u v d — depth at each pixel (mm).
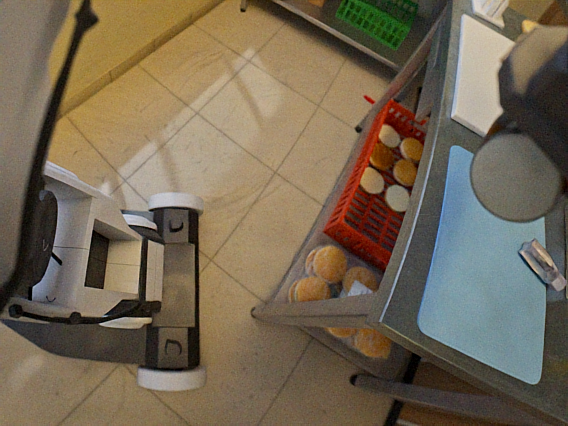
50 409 501
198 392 604
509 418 208
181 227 845
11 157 123
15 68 102
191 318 668
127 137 1288
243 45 1815
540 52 116
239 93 1547
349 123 1458
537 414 134
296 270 787
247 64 1704
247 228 1044
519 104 113
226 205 1109
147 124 1352
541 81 97
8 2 90
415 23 1801
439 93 542
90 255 365
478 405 270
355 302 356
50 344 565
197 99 1491
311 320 451
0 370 551
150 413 542
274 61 1742
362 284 682
